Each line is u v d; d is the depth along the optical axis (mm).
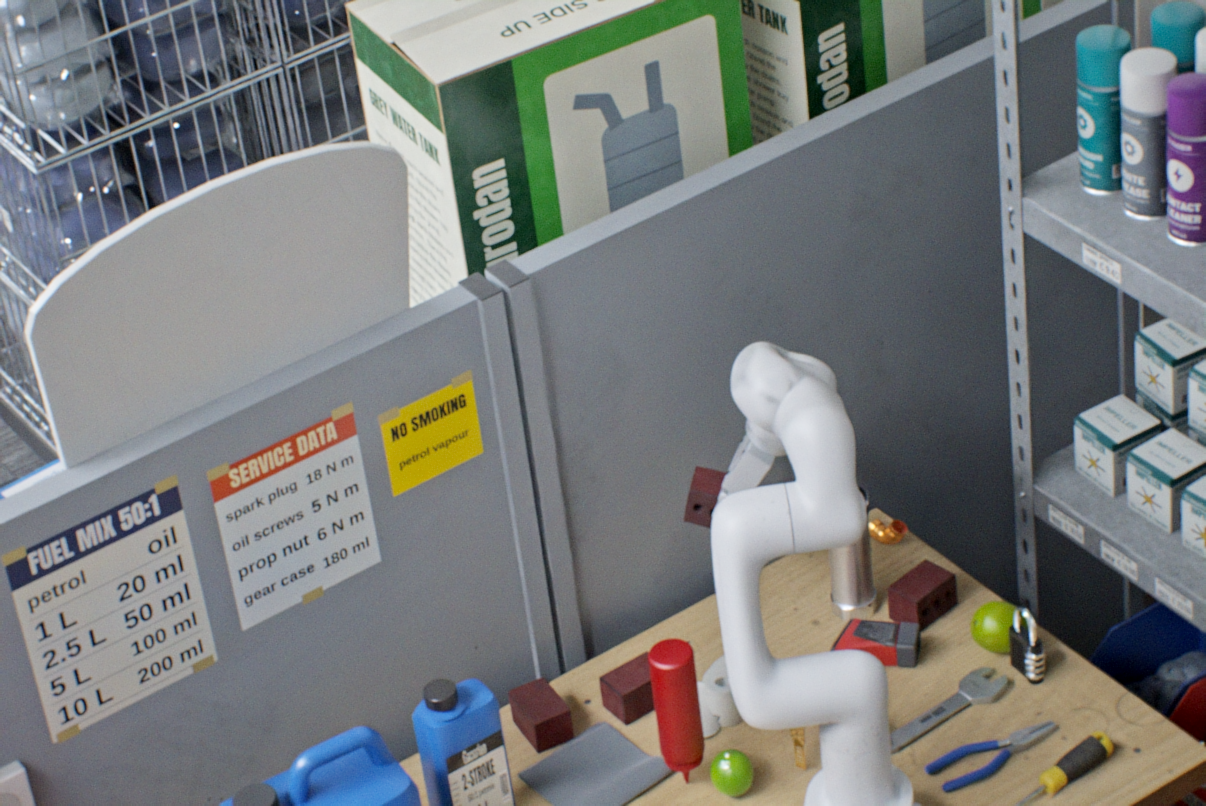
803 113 4155
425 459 3914
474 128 3912
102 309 3562
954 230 4274
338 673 3987
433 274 4126
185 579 3781
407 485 3916
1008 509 4590
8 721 3724
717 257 4047
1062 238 3908
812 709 3671
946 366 4382
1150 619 4468
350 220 3711
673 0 3970
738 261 4071
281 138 5816
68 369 3582
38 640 3696
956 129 4192
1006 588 4666
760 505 3642
